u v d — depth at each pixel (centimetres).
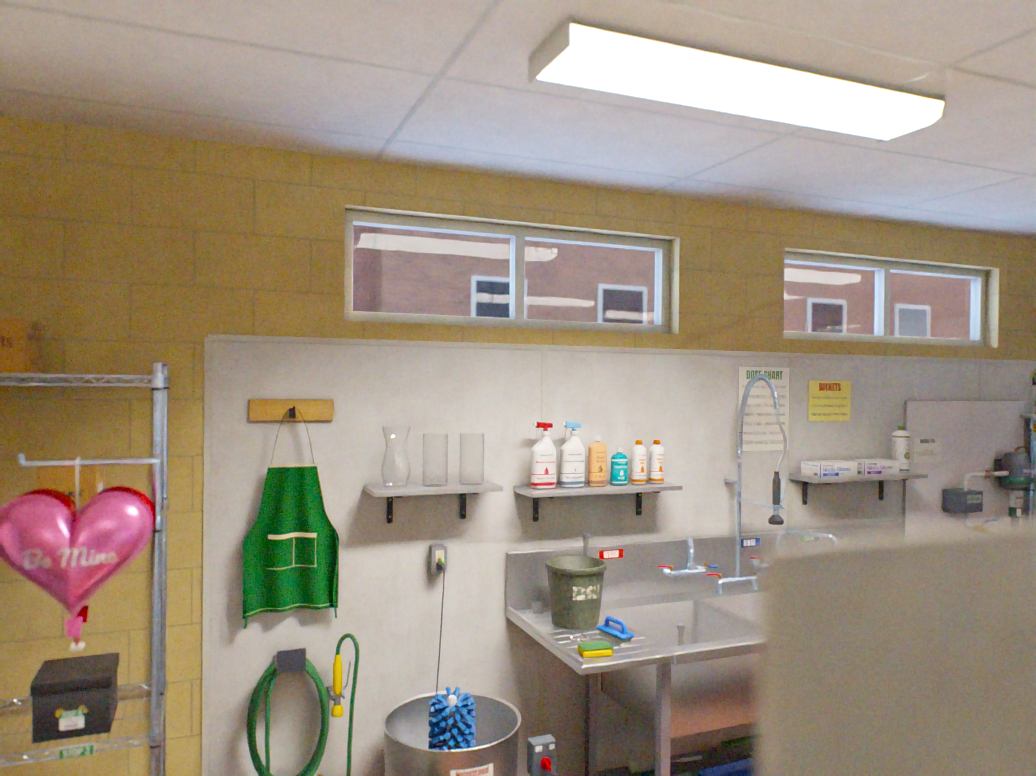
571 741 332.1
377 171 297.3
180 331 271.7
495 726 298.5
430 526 307.0
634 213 340.6
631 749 343.5
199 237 273.6
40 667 232.3
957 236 416.6
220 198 276.1
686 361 351.7
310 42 194.4
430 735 278.1
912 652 62.7
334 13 179.0
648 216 343.3
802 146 273.8
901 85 218.0
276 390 284.0
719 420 359.0
